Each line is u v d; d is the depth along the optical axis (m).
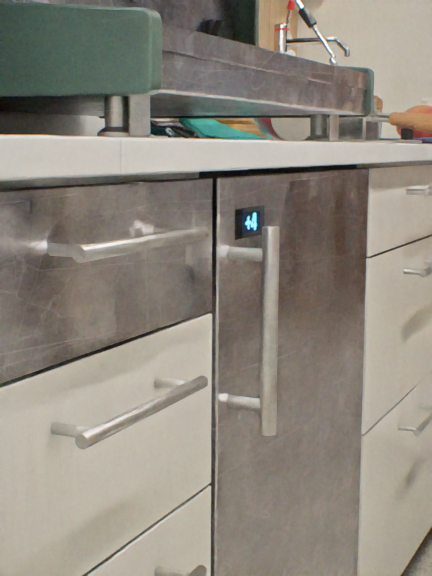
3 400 0.666
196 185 0.917
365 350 1.498
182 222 0.895
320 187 1.245
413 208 1.713
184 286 0.908
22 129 1.607
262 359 0.991
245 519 1.086
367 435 1.534
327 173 1.267
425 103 2.486
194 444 0.951
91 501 0.781
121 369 0.811
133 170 0.768
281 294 1.143
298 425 1.229
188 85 0.972
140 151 0.776
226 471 1.028
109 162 0.734
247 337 1.056
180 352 0.910
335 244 1.318
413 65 2.638
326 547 1.374
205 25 1.503
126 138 0.756
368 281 1.482
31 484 0.703
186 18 1.448
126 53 0.895
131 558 0.849
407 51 2.640
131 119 0.949
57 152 0.671
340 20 2.708
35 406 0.701
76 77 0.921
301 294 1.207
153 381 0.864
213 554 1.021
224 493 1.027
